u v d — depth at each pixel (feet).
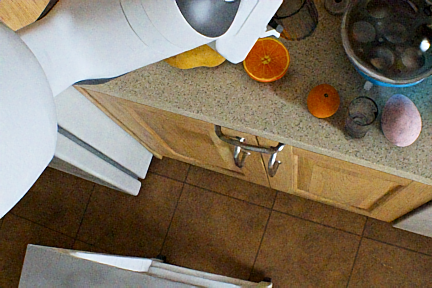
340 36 2.636
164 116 3.520
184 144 4.357
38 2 2.747
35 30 1.260
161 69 2.736
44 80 0.784
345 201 4.542
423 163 2.411
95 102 3.821
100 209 5.723
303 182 4.365
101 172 4.459
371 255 5.172
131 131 4.667
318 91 2.414
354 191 3.949
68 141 3.735
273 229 5.392
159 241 5.536
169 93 2.694
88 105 3.878
